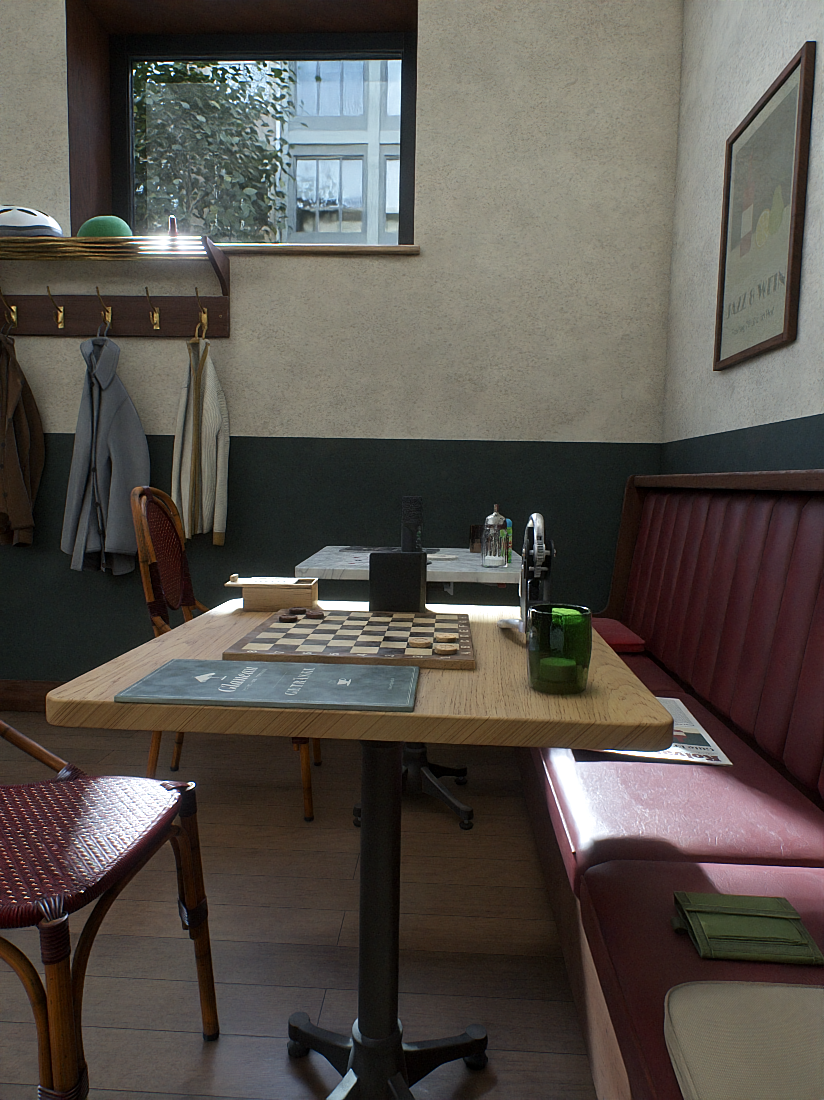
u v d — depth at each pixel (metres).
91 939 0.872
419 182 2.661
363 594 2.813
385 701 0.696
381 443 2.756
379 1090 1.007
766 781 1.234
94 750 2.521
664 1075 0.632
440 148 2.646
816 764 1.244
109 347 2.666
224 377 2.762
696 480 1.931
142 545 1.918
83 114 2.806
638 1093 0.675
